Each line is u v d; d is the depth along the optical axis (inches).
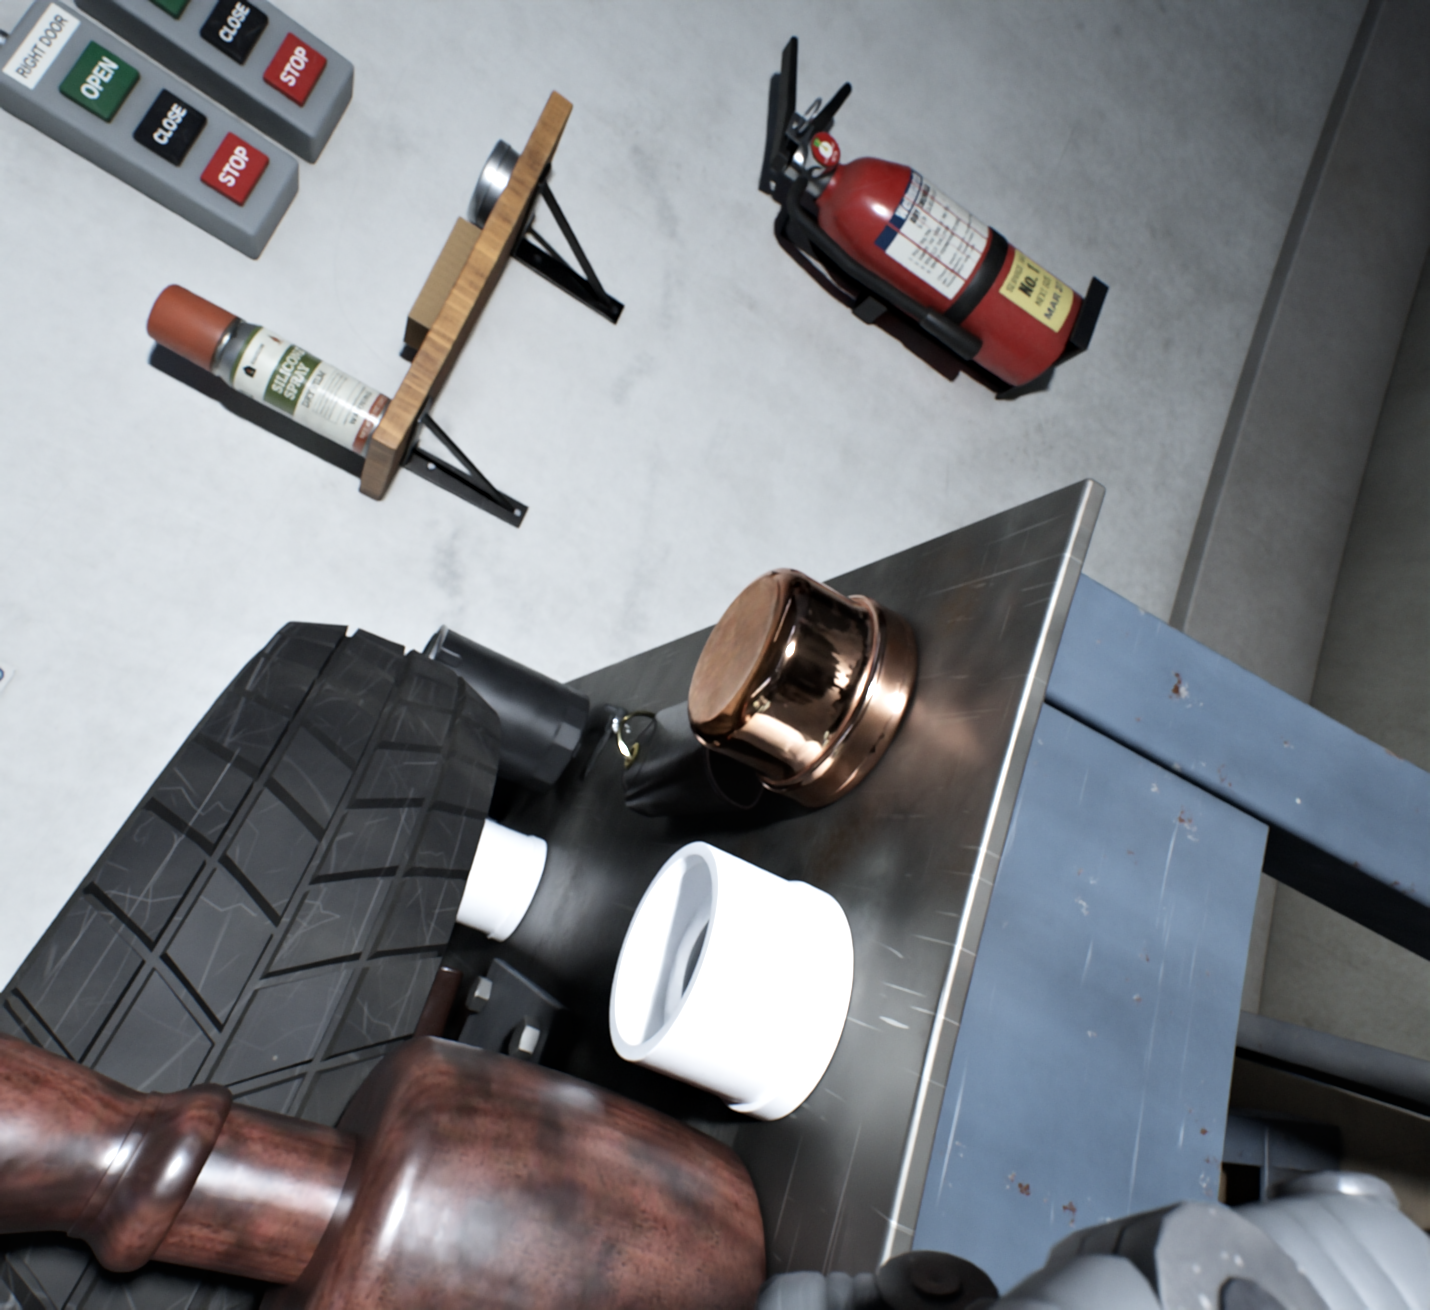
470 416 34.76
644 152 39.31
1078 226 48.45
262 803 12.71
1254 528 48.75
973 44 47.20
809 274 41.74
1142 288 49.59
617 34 39.57
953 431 43.69
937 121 45.76
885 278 39.62
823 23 43.83
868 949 10.82
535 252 36.58
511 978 20.84
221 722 13.60
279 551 31.57
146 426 30.71
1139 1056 11.49
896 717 12.21
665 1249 9.48
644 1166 9.88
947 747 11.22
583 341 37.00
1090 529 11.22
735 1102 11.14
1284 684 47.87
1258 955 44.43
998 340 40.73
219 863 12.24
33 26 30.00
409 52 35.98
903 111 45.03
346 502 32.61
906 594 13.81
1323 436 51.53
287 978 11.95
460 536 33.94
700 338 39.11
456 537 33.88
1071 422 46.57
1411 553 48.04
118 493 30.14
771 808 14.43
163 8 31.31
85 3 31.64
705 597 37.45
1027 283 39.89
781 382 40.38
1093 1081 11.19
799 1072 10.52
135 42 32.20
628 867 18.65
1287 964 43.82
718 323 39.56
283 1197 9.06
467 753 15.54
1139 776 12.19
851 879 11.72
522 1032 17.68
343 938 12.27
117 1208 8.64
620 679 25.85
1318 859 13.40
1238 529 48.33
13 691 28.47
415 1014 12.64
